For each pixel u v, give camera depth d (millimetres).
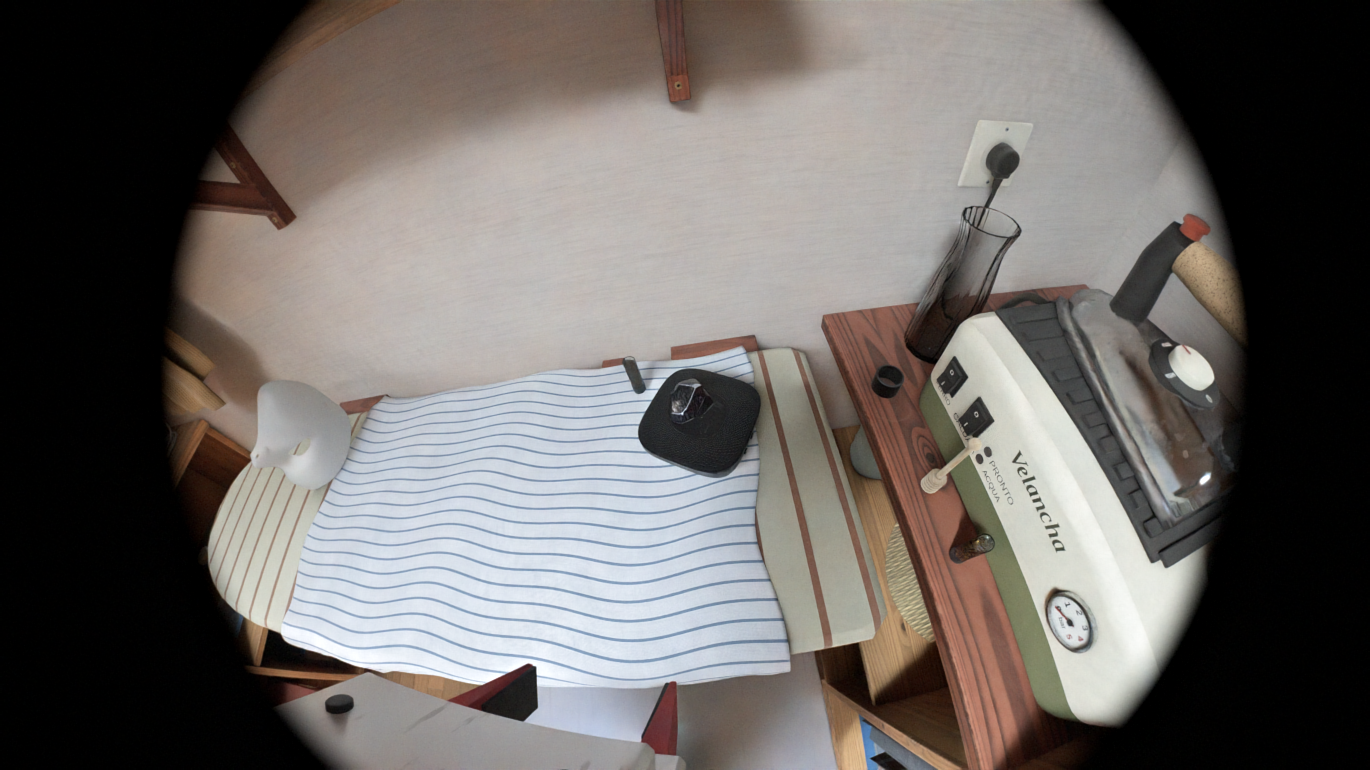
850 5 248
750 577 330
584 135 323
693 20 256
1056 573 214
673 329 551
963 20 250
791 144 350
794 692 353
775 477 392
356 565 361
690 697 361
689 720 345
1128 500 190
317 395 414
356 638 303
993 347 291
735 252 453
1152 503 177
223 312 385
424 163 314
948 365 333
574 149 333
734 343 566
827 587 317
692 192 385
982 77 291
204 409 555
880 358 487
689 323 545
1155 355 192
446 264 412
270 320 420
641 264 453
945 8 244
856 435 761
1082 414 236
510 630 315
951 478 372
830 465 392
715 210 405
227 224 293
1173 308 386
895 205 414
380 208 339
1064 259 494
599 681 287
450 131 296
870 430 429
